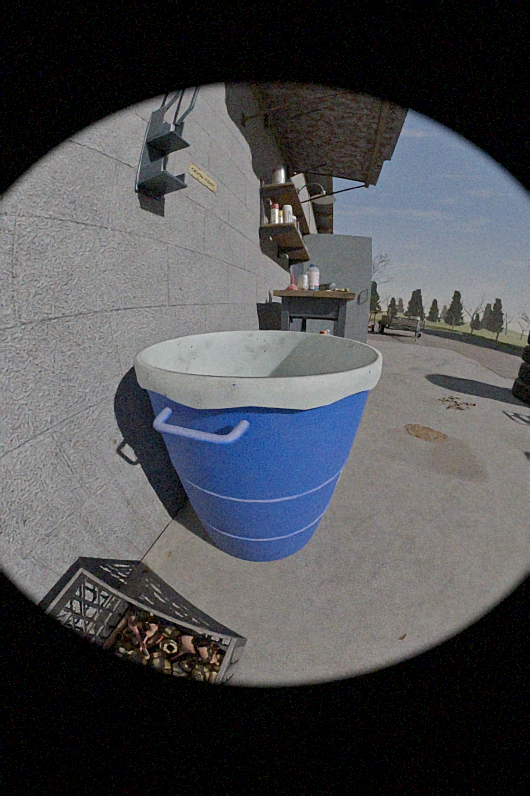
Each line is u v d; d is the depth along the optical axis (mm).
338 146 1079
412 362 2935
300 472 326
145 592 369
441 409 1468
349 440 374
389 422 1327
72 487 318
